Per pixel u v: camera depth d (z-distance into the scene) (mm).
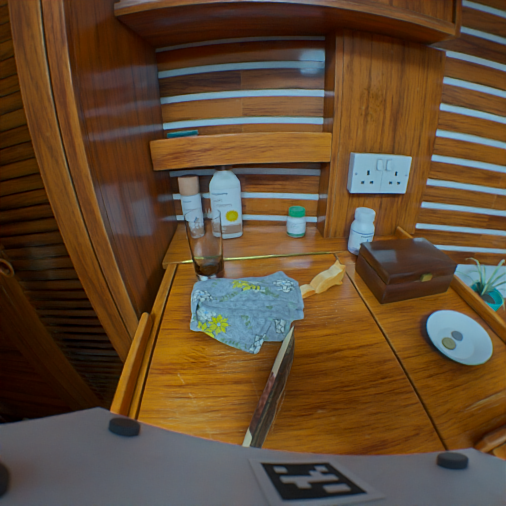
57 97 216
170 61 497
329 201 571
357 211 512
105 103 290
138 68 394
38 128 229
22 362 452
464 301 394
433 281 398
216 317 369
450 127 490
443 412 233
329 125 503
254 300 385
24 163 248
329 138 497
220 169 543
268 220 692
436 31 310
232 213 597
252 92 533
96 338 418
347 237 623
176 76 516
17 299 350
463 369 277
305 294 429
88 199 282
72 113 228
